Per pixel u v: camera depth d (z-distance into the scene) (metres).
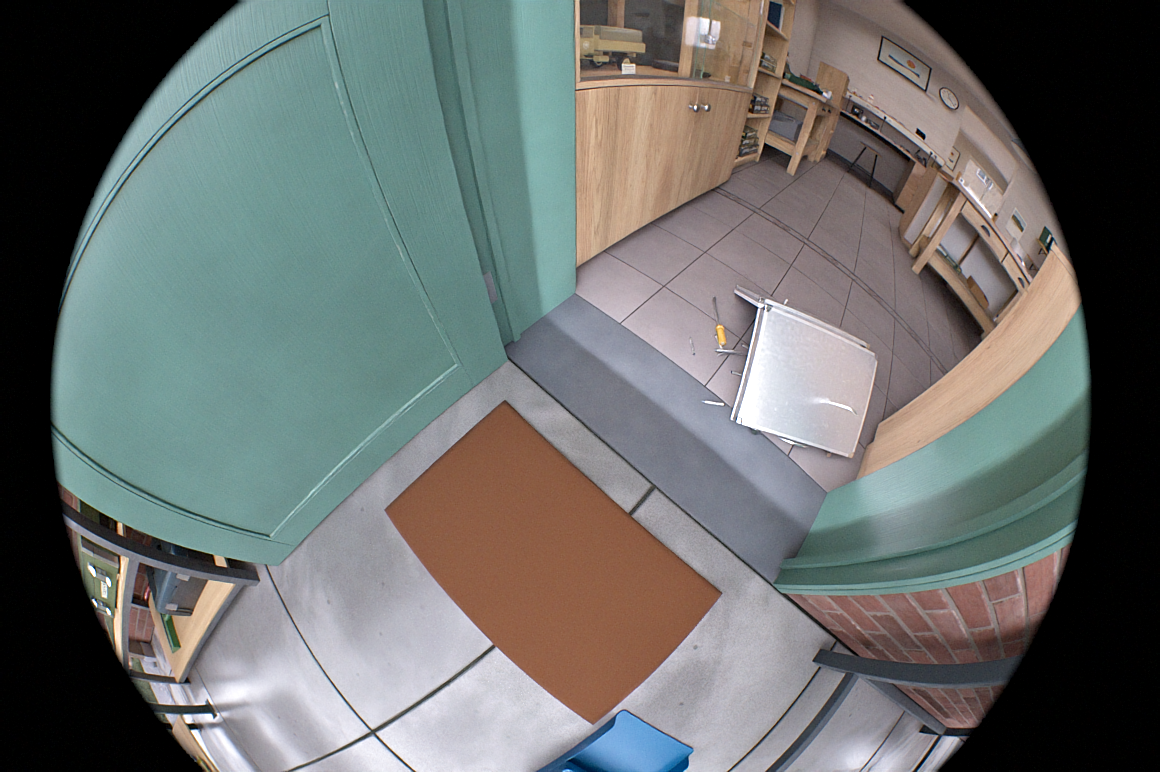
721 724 0.426
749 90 0.813
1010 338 0.169
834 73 1.076
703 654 0.524
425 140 0.314
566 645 0.545
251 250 0.234
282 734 0.283
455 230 0.469
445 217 0.436
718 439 0.754
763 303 0.722
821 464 0.710
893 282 1.132
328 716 0.386
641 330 0.908
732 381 0.829
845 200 1.601
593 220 0.842
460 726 0.441
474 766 0.381
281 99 0.130
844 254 1.186
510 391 0.823
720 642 0.533
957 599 0.136
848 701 0.368
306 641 0.492
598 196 0.780
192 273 0.171
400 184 0.340
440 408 0.770
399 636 0.541
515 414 0.780
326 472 0.587
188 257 0.154
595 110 0.540
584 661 0.527
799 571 0.523
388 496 0.696
